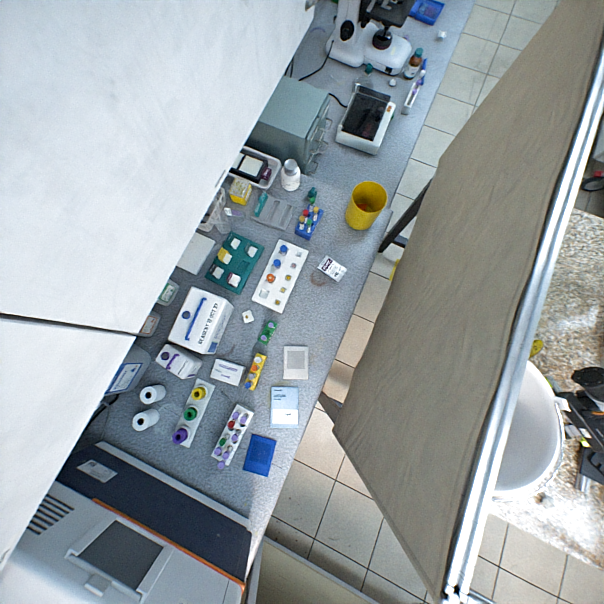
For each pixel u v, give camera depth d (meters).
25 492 0.284
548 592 1.432
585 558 0.782
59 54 0.160
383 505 0.411
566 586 1.435
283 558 1.269
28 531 0.431
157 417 0.753
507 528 1.491
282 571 1.259
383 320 0.833
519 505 0.810
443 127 2.029
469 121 0.871
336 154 1.087
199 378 0.783
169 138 0.265
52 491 0.517
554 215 0.345
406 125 1.114
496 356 0.319
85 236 0.222
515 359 0.309
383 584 1.437
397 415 0.475
